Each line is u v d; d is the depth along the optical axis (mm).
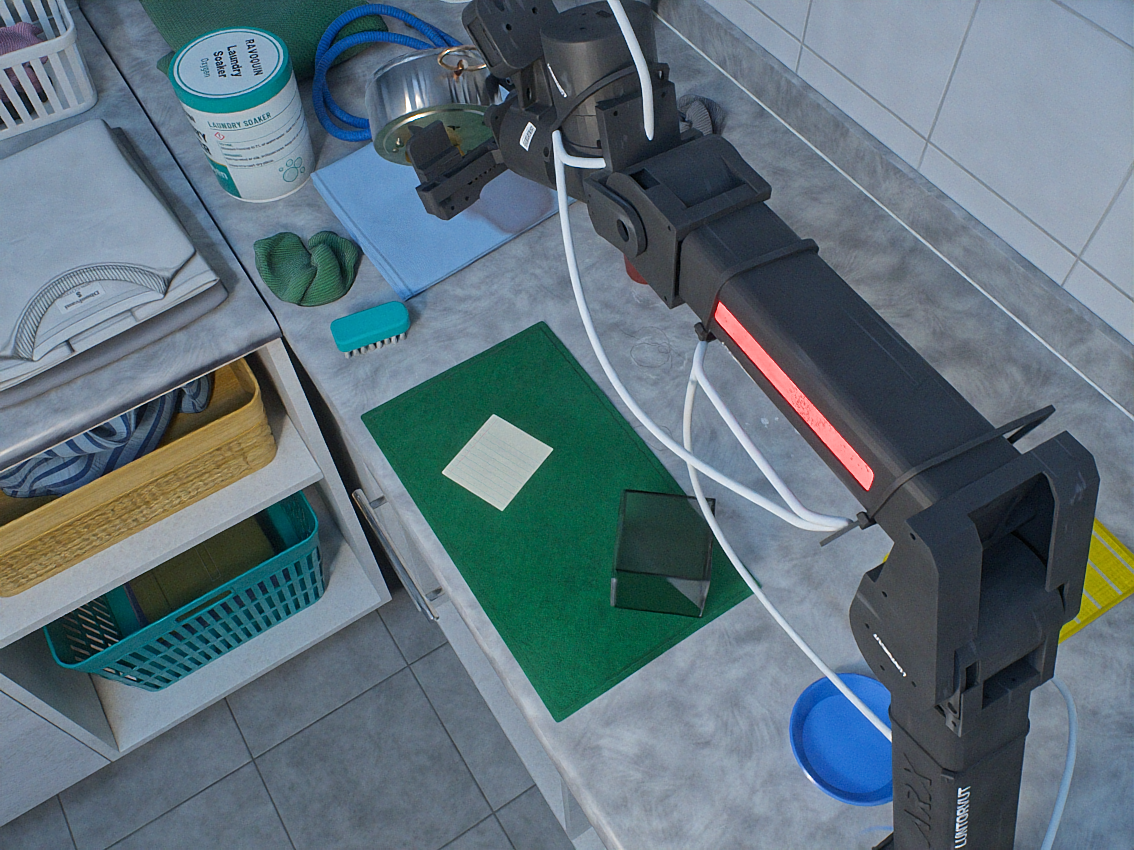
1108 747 783
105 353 1004
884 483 417
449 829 1609
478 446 949
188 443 1204
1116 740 786
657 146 549
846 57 1073
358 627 1805
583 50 516
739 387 984
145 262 1037
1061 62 852
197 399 1366
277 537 1753
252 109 1034
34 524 1159
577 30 526
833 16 1061
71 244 1057
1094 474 398
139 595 1646
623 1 549
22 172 1124
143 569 1274
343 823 1618
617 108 525
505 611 856
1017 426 404
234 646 1631
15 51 1133
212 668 1625
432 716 1712
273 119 1059
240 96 1018
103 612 1684
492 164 642
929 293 1046
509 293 1059
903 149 1066
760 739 793
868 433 417
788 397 464
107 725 1569
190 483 1273
